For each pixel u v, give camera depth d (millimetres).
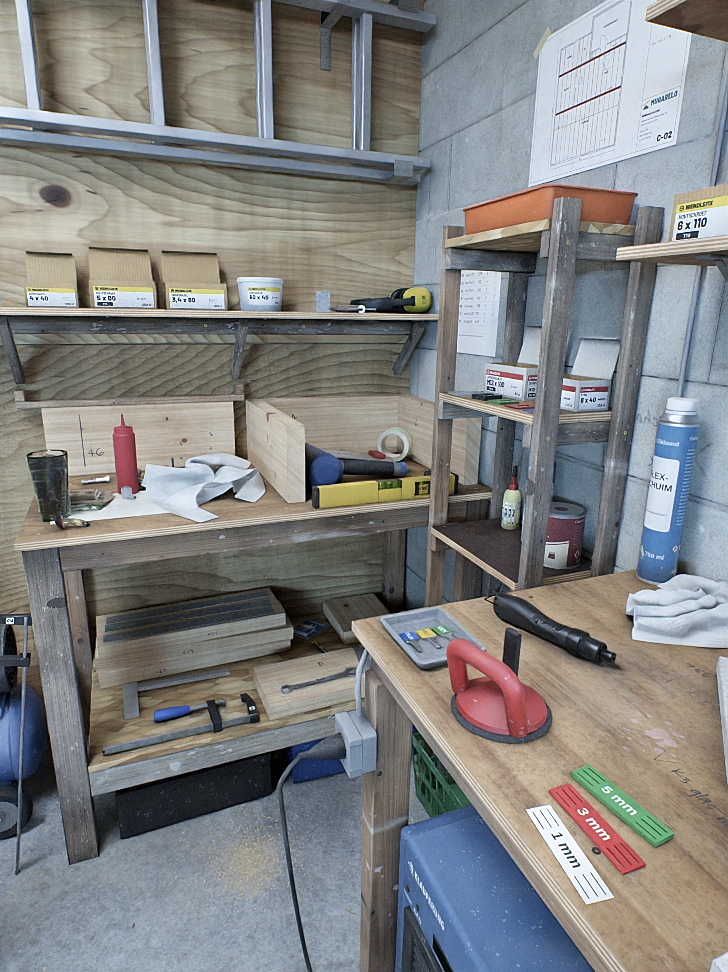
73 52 1516
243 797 1679
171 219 1695
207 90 1646
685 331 1079
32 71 1396
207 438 1839
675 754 662
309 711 1655
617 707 740
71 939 1316
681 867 525
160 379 1795
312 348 1943
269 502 1515
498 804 590
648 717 722
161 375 1793
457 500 1602
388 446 2069
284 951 1298
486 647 869
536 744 673
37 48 1487
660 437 1033
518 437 1561
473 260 1367
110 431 1731
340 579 2208
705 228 830
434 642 867
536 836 554
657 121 1092
